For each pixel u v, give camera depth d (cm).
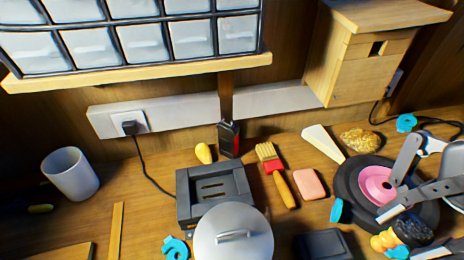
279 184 68.6
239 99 72.9
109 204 68.0
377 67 55.9
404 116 82.0
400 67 82.7
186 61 43.2
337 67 54.5
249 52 44.8
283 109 79.5
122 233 62.2
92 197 69.6
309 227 62.6
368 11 49.3
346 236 61.0
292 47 69.2
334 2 53.3
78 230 63.0
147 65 42.3
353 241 60.1
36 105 65.8
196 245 45.8
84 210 66.8
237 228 47.9
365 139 78.5
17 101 64.1
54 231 63.0
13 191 71.6
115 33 38.2
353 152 79.9
